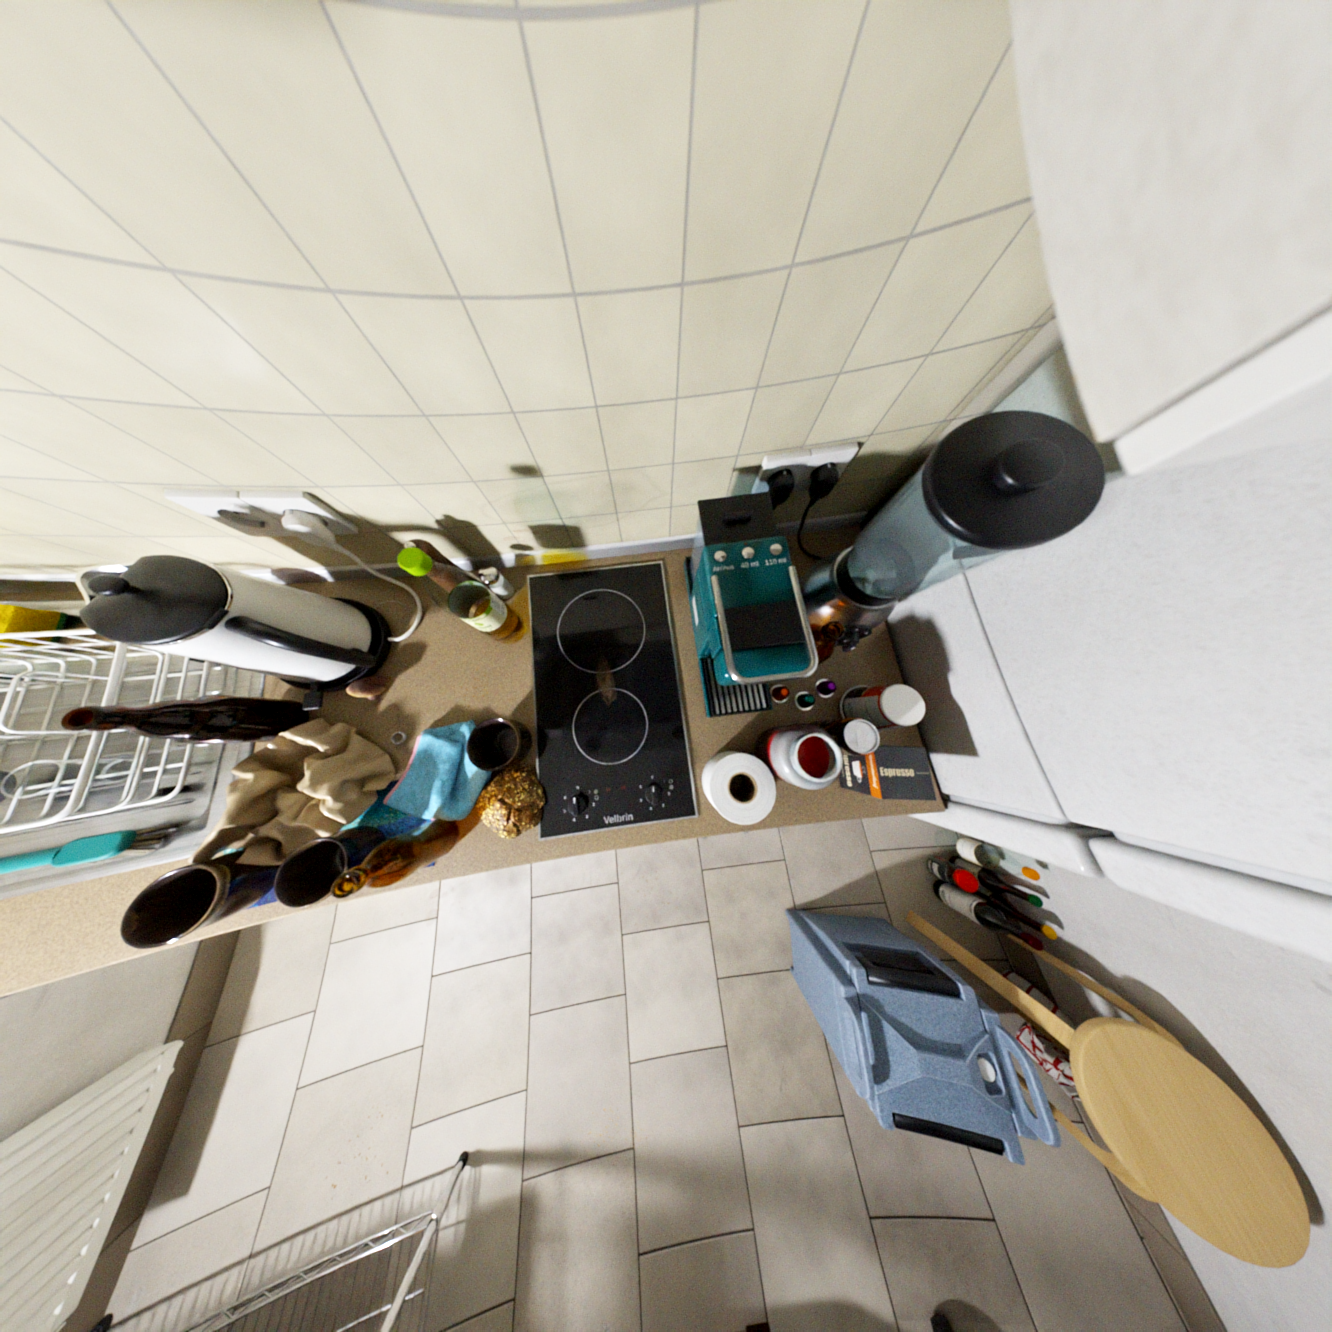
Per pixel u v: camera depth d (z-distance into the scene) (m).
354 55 0.260
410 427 0.453
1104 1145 1.308
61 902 0.634
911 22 0.275
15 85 0.282
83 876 0.637
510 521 0.631
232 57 0.264
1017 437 0.387
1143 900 1.043
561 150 0.284
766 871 1.454
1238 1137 0.970
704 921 1.418
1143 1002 1.108
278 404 0.427
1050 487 0.375
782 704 0.692
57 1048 1.149
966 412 0.562
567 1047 1.343
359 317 0.357
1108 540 0.420
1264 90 0.154
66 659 0.688
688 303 0.364
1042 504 0.372
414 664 0.709
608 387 0.426
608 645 0.713
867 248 0.355
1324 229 0.142
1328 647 0.333
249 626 0.509
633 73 0.266
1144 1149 0.958
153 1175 1.312
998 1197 1.297
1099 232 0.183
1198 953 0.990
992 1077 0.993
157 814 0.660
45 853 0.615
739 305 0.372
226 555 0.670
